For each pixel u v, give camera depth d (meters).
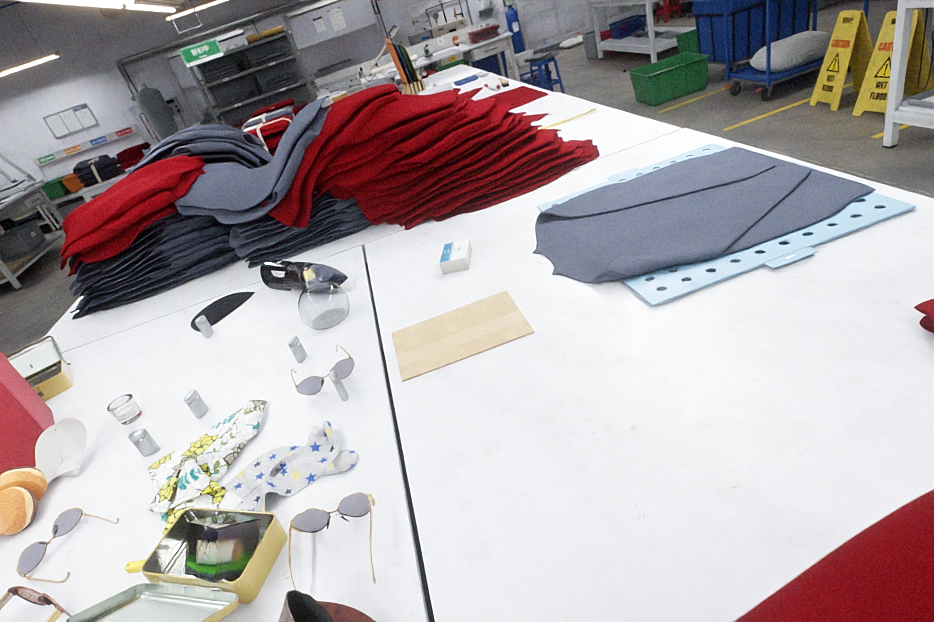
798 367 0.890
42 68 8.588
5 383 1.239
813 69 4.560
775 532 0.679
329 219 2.007
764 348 0.947
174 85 9.066
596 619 0.652
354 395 1.175
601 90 6.586
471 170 1.857
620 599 0.664
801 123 4.055
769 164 1.463
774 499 0.715
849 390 0.824
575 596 0.682
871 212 1.177
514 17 9.415
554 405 0.976
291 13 8.616
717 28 5.368
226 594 0.794
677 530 0.717
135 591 0.830
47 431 1.265
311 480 0.985
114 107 9.027
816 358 0.895
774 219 1.245
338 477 0.979
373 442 1.031
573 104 2.708
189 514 0.930
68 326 2.076
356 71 7.072
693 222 1.319
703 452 0.806
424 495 0.887
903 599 0.309
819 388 0.843
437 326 1.307
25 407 1.264
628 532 0.734
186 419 1.285
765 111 4.466
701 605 0.633
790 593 0.336
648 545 0.711
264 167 2.020
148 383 1.495
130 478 1.153
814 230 1.181
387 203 1.955
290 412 1.189
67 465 1.226
